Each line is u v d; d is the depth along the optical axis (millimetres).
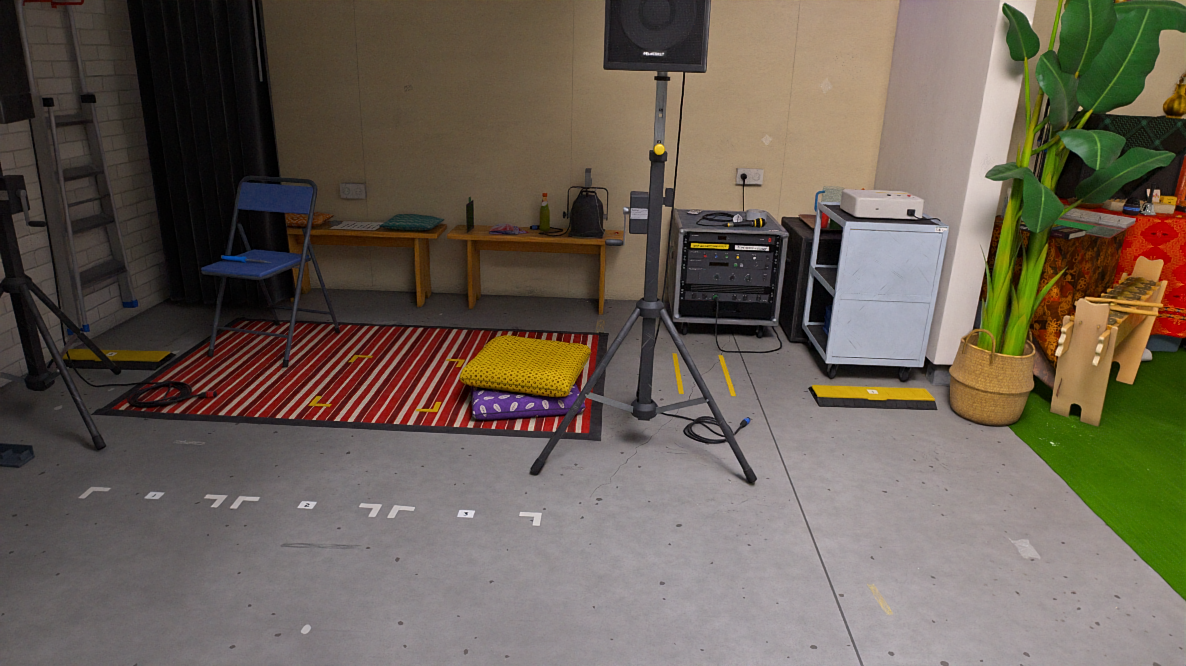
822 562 2155
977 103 2995
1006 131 2983
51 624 1809
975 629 1897
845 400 3174
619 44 2194
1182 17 2474
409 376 3331
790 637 1863
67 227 3351
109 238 3750
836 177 4221
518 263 4471
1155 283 3410
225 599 1929
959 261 3172
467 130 4221
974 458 2761
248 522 2258
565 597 1987
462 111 4186
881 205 3229
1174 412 3173
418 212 4392
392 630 1849
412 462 2633
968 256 3163
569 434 2858
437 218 4285
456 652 1786
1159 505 2461
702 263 3772
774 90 4078
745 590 2031
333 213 4415
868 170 4200
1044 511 2427
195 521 2251
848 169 4203
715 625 1899
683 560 2151
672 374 3450
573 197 4324
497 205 4358
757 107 4112
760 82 4067
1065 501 2487
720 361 3616
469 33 4045
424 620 1887
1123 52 2419
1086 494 2524
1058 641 1856
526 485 2512
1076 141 2474
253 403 3024
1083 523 2363
